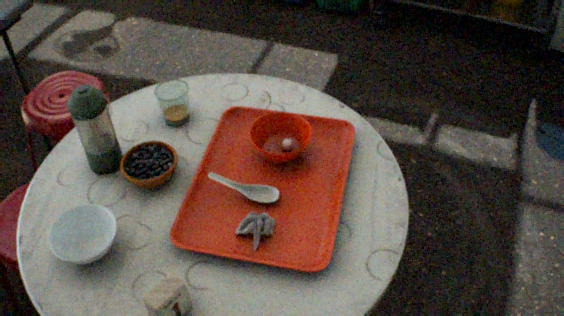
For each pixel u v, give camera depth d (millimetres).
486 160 2146
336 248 983
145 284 938
